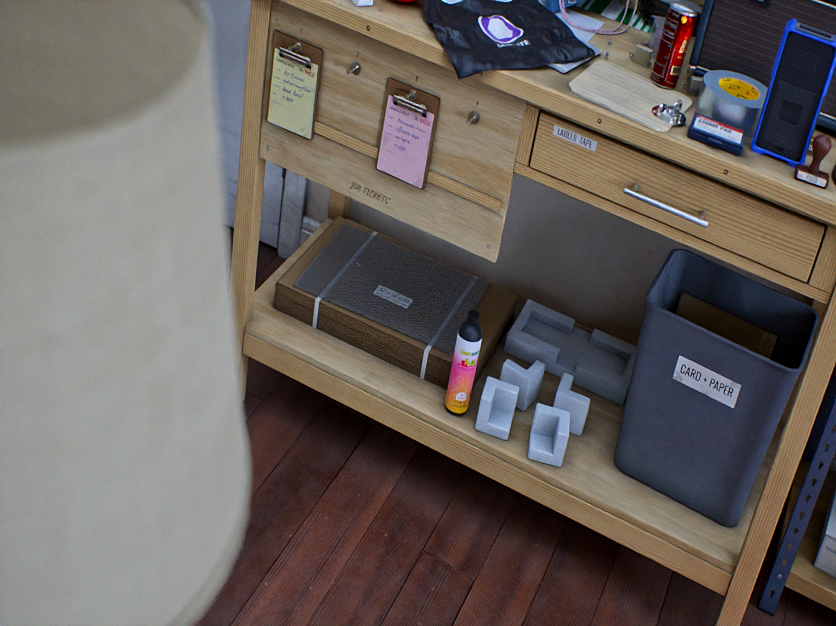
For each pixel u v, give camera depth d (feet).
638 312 9.465
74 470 1.776
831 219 6.452
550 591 8.222
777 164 6.677
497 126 7.234
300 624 7.607
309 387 9.430
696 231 6.925
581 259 9.505
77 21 2.322
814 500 7.949
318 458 8.821
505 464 8.179
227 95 10.405
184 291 1.877
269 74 7.802
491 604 8.032
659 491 8.136
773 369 7.341
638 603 8.288
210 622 7.489
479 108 7.240
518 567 8.341
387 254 9.406
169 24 2.186
